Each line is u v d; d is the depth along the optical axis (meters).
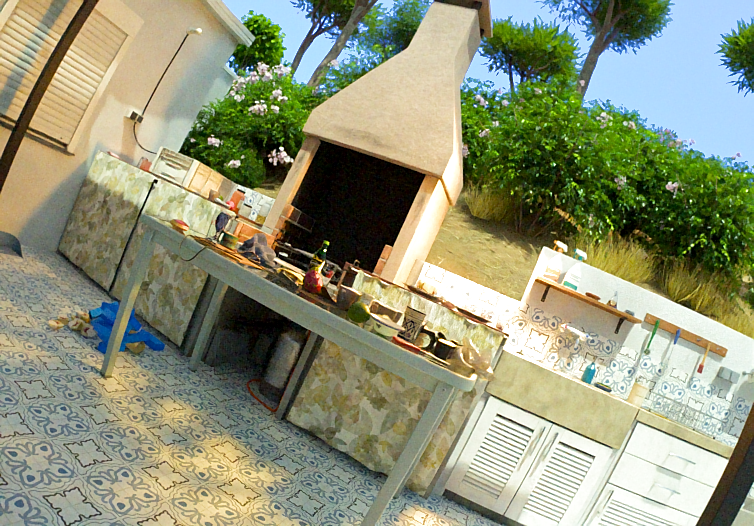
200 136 4.086
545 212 4.556
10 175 2.328
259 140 4.156
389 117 2.789
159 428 1.509
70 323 1.884
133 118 3.102
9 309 1.641
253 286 1.495
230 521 1.180
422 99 2.813
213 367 2.480
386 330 1.345
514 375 2.041
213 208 2.471
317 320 1.407
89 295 2.491
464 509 1.996
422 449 1.844
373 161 3.279
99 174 2.889
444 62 2.937
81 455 1.081
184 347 2.481
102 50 2.586
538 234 4.185
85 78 2.568
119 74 2.843
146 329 2.497
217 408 1.963
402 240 2.643
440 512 1.868
